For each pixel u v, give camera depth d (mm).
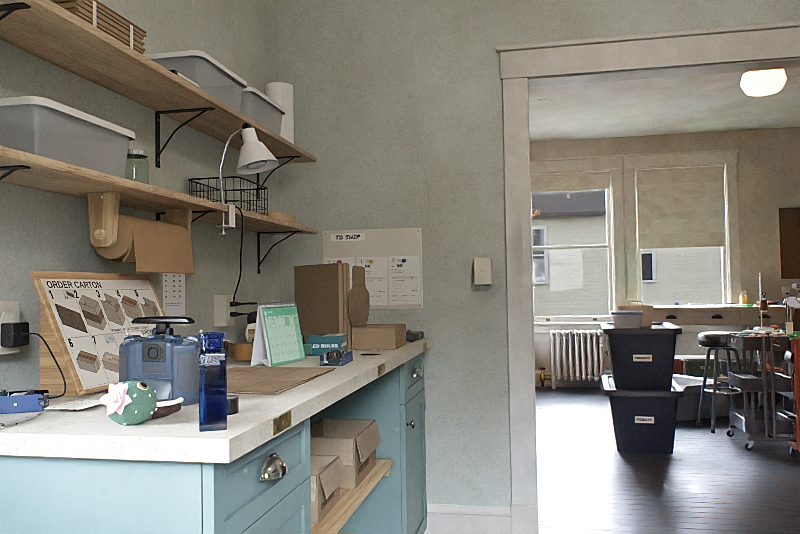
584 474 4120
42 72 1670
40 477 1095
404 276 3067
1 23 1446
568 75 2957
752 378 4657
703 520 3283
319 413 2600
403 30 3106
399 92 3101
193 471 1044
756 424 4646
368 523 2551
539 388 7640
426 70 3080
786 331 4929
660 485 3868
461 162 3037
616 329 4622
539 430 5404
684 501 3575
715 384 5237
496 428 2973
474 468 2986
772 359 4625
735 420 4891
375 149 3115
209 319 2493
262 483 1241
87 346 1518
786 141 7405
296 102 3196
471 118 3034
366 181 3119
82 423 1155
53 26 1467
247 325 2656
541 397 7017
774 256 7395
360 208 3121
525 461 2927
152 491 1056
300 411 1319
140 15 2097
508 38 3012
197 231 2420
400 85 3101
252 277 2880
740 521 3261
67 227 1747
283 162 3060
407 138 3088
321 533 1777
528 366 2936
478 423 2988
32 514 1096
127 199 1842
